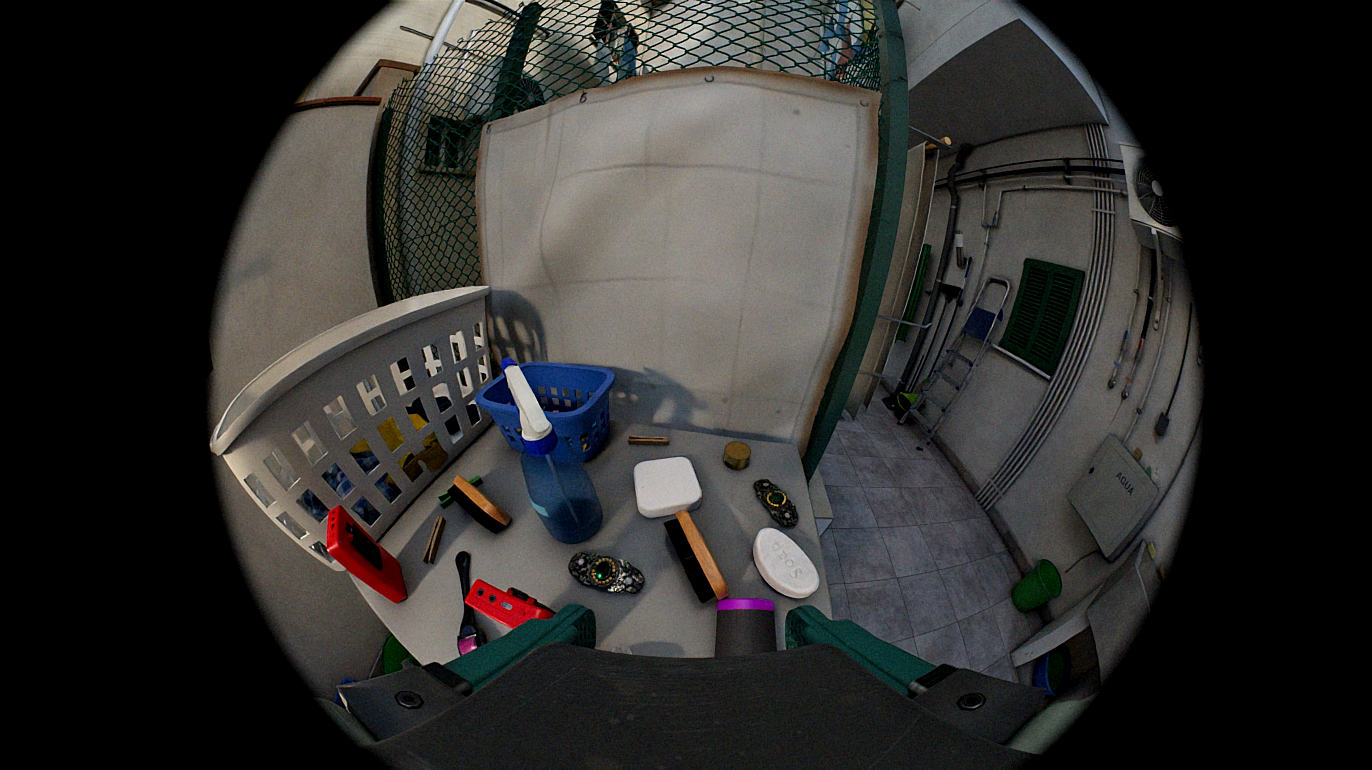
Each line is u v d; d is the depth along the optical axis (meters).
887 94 0.203
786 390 0.496
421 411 0.356
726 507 0.327
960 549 0.959
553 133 0.298
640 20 1.592
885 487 1.477
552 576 0.211
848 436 1.989
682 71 0.217
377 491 0.159
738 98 0.243
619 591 0.208
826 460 1.718
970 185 1.194
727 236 0.365
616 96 0.256
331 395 0.098
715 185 0.328
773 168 0.302
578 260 0.412
